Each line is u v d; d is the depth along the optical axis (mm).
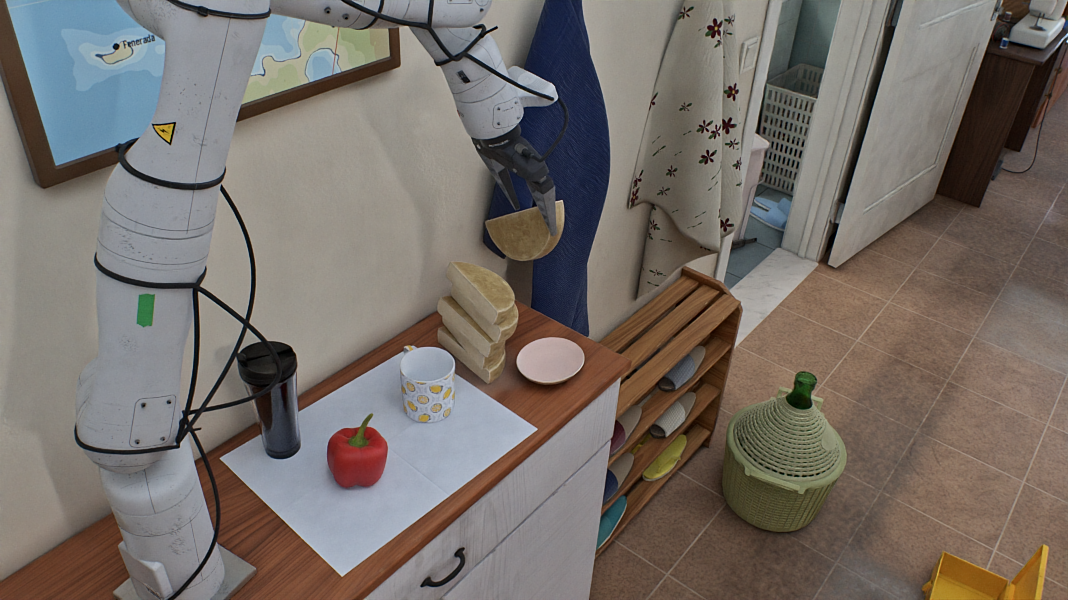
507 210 1421
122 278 695
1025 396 2821
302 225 1151
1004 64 3606
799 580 2171
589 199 1530
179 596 935
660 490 2406
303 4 738
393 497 1121
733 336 2302
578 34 1332
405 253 1350
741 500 2299
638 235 2014
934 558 2246
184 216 685
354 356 1352
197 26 602
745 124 2258
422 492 1131
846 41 2990
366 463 1092
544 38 1316
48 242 874
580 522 1530
